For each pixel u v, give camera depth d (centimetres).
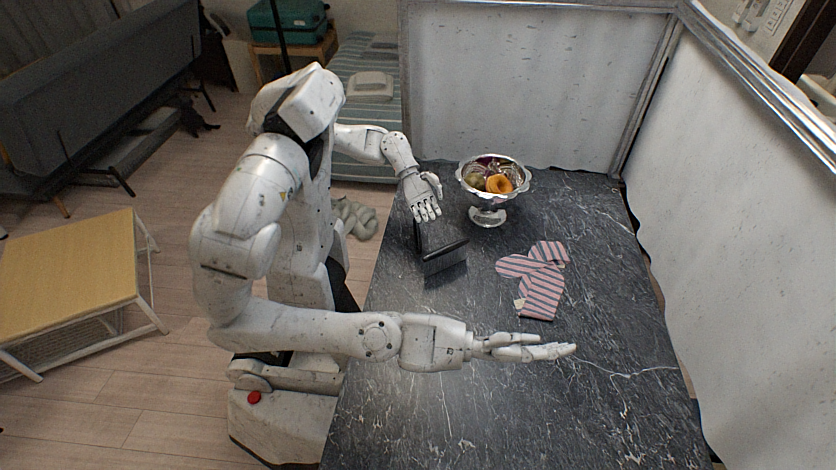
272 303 79.2
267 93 96.3
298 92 64.5
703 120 100.2
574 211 139.5
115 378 173.5
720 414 83.5
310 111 65.1
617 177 148.6
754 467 76.2
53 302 163.3
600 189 148.0
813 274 66.1
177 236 233.8
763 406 73.0
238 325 75.6
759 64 83.1
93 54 222.8
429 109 145.6
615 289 115.9
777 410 70.5
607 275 119.5
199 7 326.5
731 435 80.7
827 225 64.5
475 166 134.6
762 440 74.4
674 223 110.4
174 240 231.5
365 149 115.8
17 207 251.2
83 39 227.6
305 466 134.1
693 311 96.3
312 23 294.0
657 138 124.7
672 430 88.8
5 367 165.5
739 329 82.2
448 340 69.8
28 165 208.1
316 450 124.0
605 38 122.5
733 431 80.1
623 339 104.6
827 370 61.7
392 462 84.2
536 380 96.8
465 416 90.8
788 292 70.9
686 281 101.5
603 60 126.9
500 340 64.3
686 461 84.5
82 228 193.3
